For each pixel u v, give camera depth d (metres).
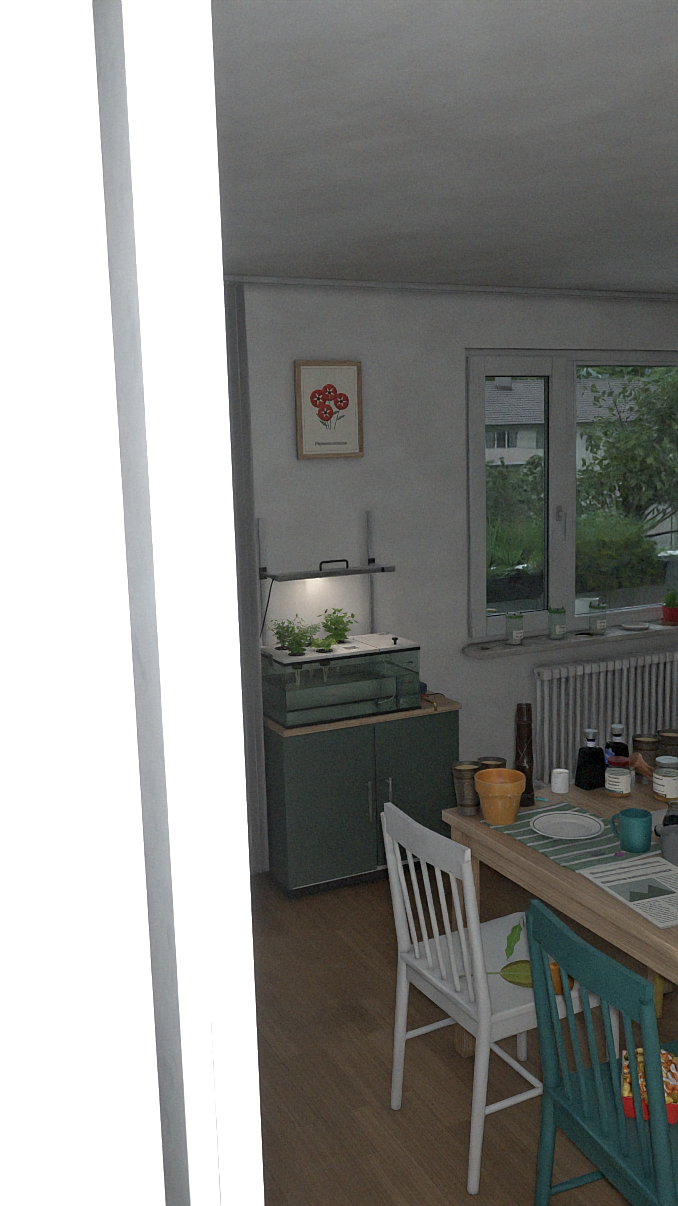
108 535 0.439
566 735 5.061
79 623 0.439
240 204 2.752
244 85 1.841
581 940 1.944
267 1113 2.841
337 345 4.284
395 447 4.459
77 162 0.415
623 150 2.339
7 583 0.424
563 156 2.374
